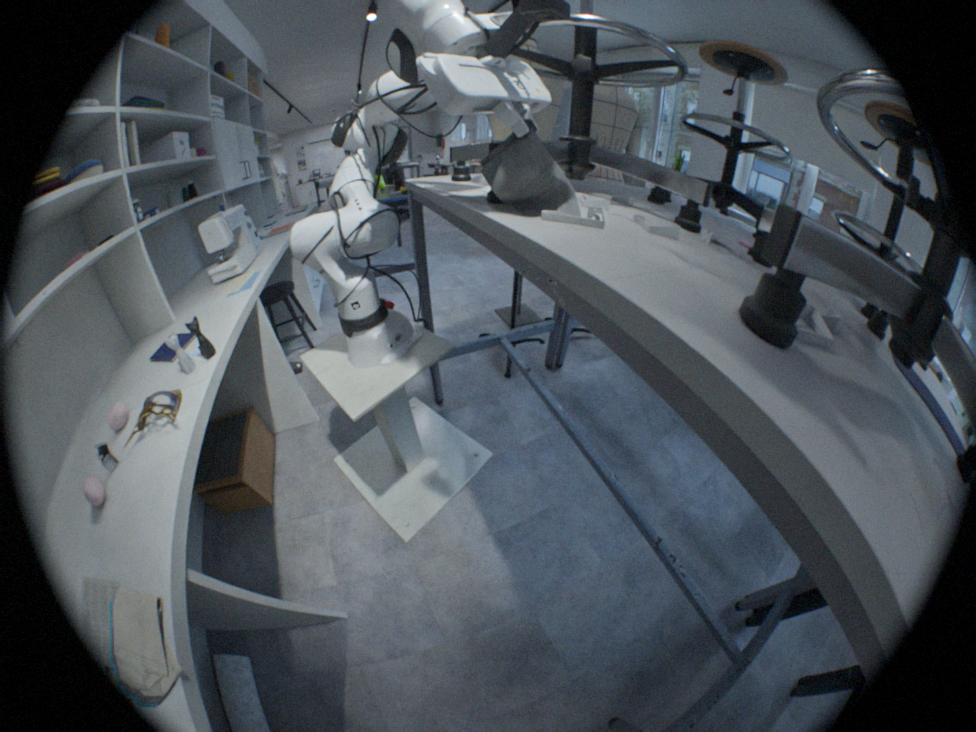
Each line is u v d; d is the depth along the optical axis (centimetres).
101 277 34.2
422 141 765.0
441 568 83.0
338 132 50.2
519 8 15.1
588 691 48.6
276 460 107.6
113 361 42.9
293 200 696.0
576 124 46.7
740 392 11.4
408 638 63.1
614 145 101.2
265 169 183.1
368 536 89.1
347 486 103.5
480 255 291.8
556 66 38.1
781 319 13.4
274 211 214.0
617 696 45.4
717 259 28.6
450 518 97.5
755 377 11.9
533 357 168.1
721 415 12.7
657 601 69.6
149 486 23.9
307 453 112.9
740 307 16.9
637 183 261.6
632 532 91.5
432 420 130.6
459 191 50.1
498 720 42.6
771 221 28.4
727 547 79.4
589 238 27.4
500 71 24.0
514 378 154.6
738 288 21.8
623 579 78.1
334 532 88.1
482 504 102.3
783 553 68.7
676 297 18.2
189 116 49.9
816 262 10.6
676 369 15.2
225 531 76.3
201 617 30.9
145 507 20.9
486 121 503.6
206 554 65.5
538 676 54.6
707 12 56.2
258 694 31.3
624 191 77.0
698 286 20.5
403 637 63.1
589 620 68.2
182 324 63.4
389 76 38.0
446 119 642.5
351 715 37.5
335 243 50.2
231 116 107.6
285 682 39.7
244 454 83.0
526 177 30.8
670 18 84.1
